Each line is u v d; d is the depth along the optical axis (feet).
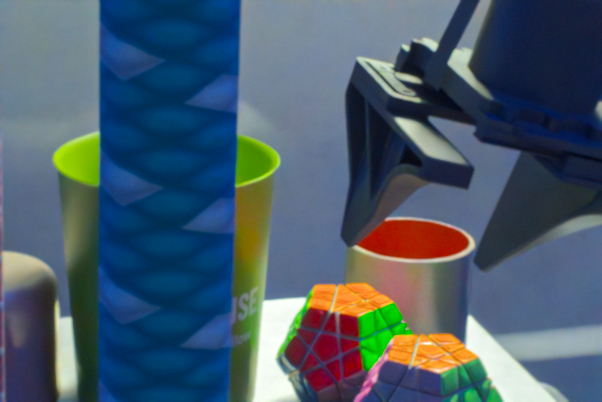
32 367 2.812
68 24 3.809
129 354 0.365
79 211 2.678
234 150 0.360
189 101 0.343
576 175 1.947
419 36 4.092
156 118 0.344
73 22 3.811
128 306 0.361
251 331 2.813
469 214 4.313
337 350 2.783
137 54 0.340
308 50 4.014
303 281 4.232
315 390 2.786
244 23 3.939
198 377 0.369
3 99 3.824
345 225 2.244
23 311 2.763
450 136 4.216
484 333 3.289
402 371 2.589
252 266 2.752
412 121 2.005
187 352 0.364
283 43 3.988
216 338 0.369
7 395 2.798
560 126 1.940
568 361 4.527
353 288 2.908
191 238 0.355
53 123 3.881
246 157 2.921
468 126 4.222
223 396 0.379
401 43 4.083
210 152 0.351
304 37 3.999
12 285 2.778
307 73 4.034
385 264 2.972
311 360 2.796
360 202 2.200
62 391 2.958
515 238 2.250
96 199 2.637
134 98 0.344
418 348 2.649
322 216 4.183
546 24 1.942
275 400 2.948
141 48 0.339
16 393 2.805
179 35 0.338
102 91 0.351
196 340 0.365
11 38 3.780
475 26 4.129
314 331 2.810
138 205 0.352
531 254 4.415
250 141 2.916
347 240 2.234
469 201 4.300
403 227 3.203
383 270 2.977
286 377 3.048
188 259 0.356
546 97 1.970
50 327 2.834
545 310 4.492
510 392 3.013
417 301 2.984
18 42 3.788
